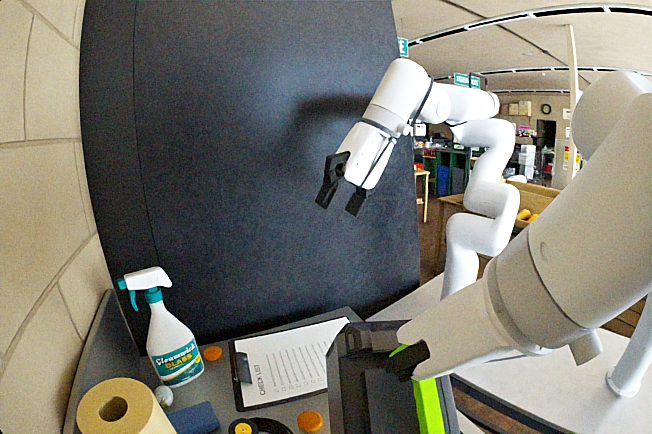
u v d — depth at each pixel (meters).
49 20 0.250
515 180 2.475
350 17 0.664
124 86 0.490
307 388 0.524
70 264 0.372
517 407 0.458
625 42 2.416
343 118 0.732
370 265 0.894
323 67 0.672
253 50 0.591
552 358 0.560
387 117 0.470
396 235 0.911
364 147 0.474
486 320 0.144
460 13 3.438
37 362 0.200
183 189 0.605
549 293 0.113
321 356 0.615
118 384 0.254
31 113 0.259
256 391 0.513
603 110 0.121
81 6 0.366
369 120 0.493
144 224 0.582
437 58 6.381
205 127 0.593
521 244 0.136
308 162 0.721
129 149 0.530
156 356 0.470
